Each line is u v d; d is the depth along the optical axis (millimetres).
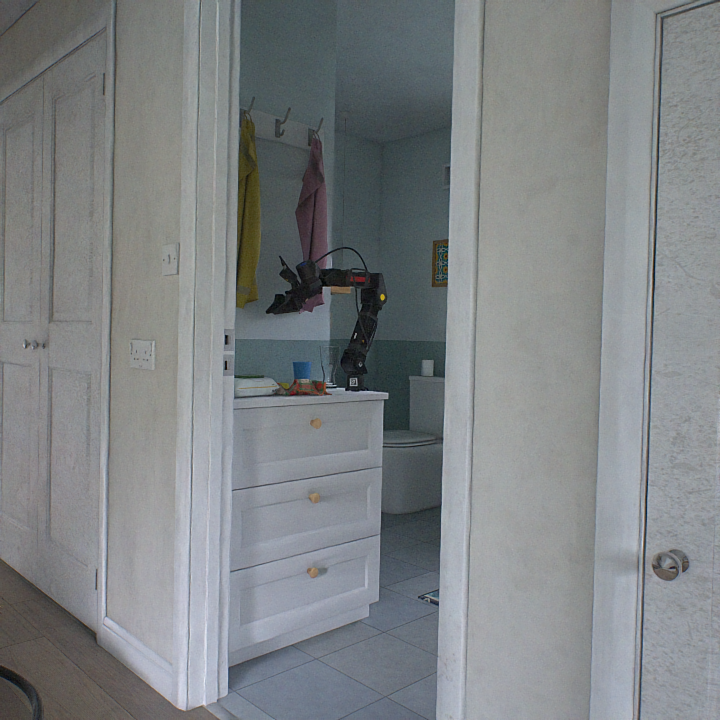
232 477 2051
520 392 1121
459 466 1189
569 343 1058
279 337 2581
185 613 1868
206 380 1879
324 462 2297
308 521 2266
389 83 3706
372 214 4815
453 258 1203
